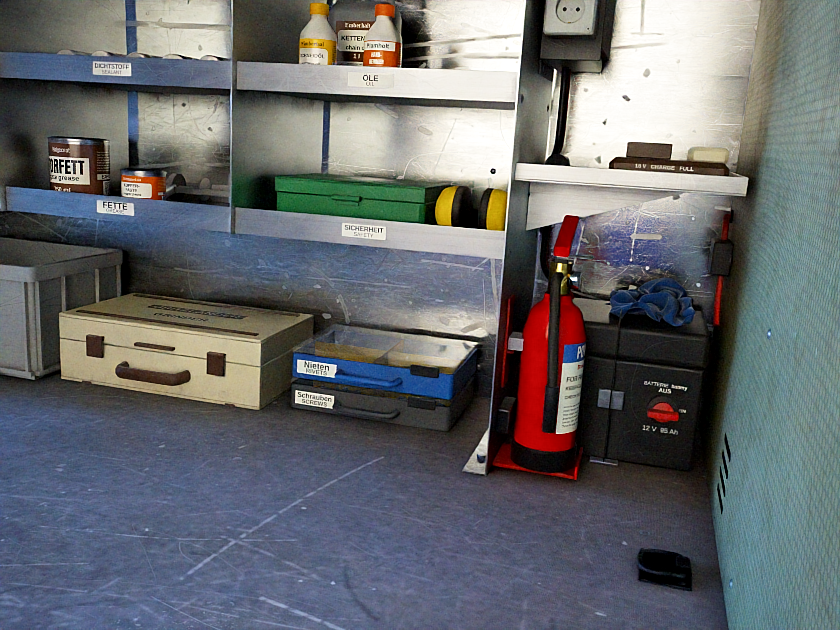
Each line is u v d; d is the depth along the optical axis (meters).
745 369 0.980
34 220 1.832
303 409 1.478
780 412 0.723
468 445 1.352
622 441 1.312
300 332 1.596
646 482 1.246
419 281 1.601
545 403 1.195
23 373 1.541
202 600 0.871
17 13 1.383
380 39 1.255
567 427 1.230
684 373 1.264
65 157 1.412
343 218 1.235
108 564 0.930
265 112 1.345
